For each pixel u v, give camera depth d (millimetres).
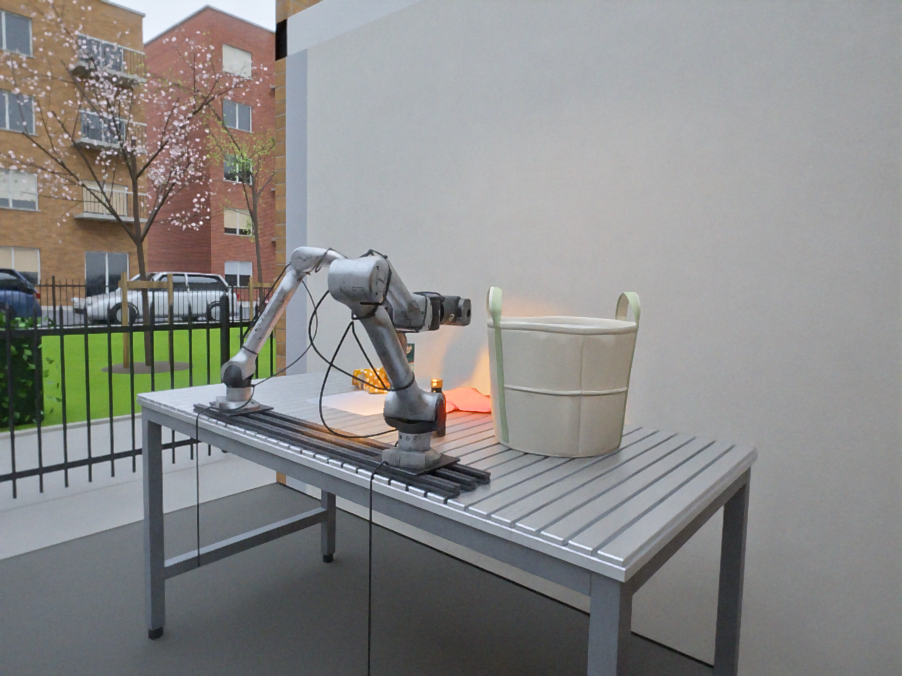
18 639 1871
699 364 1784
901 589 1484
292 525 2272
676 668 1803
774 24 1610
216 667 1758
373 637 1925
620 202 1926
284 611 2064
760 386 1676
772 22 1613
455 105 2365
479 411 1673
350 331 2868
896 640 1496
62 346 3073
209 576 2296
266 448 1357
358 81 2743
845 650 1570
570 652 1870
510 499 1002
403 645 1886
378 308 922
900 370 1464
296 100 3069
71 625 1952
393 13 2571
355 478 1150
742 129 1675
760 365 1673
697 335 1784
